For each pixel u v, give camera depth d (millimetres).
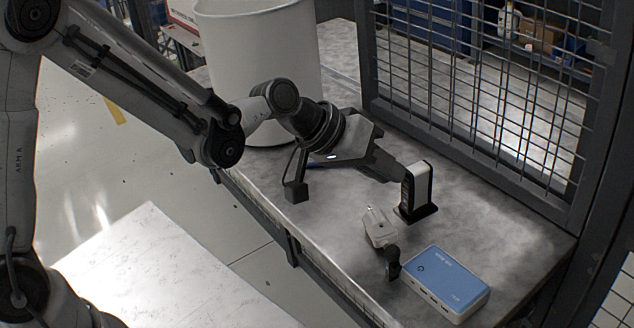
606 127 512
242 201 2243
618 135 495
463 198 733
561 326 712
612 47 458
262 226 2135
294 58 815
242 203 2260
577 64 2782
